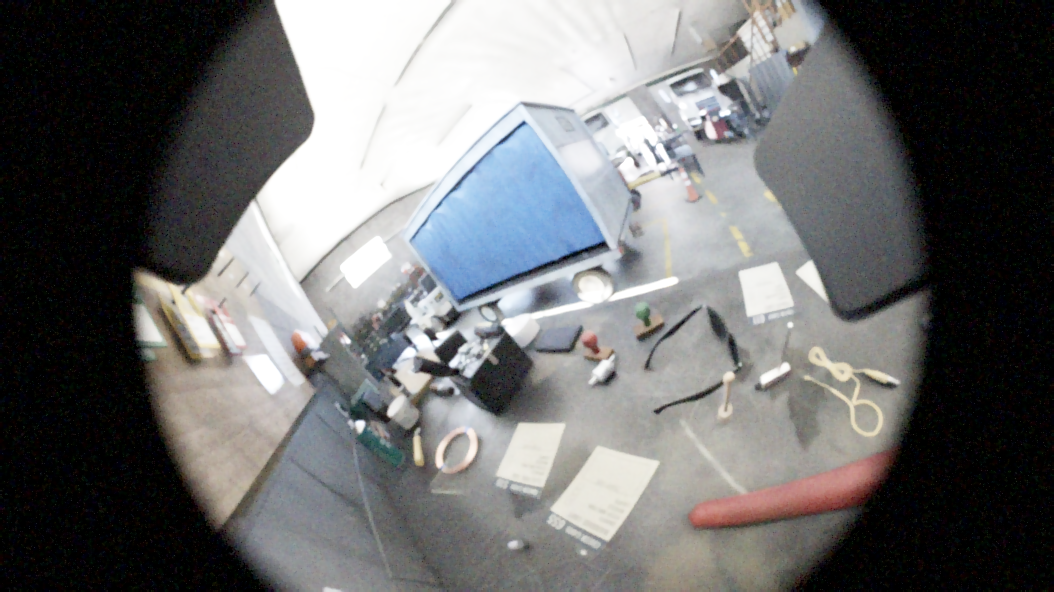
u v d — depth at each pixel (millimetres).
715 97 3690
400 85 2723
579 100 10181
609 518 159
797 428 79
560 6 2151
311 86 1022
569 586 82
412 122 4631
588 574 92
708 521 75
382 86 2338
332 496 149
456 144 8654
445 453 423
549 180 1697
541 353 574
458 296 3287
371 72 1764
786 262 232
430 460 418
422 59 2343
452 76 3663
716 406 201
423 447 477
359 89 1926
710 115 3662
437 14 1346
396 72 2239
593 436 299
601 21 2922
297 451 168
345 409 705
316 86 1100
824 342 100
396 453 447
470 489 300
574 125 2053
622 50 4957
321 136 2110
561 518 189
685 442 195
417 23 1335
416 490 331
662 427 239
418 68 2558
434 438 493
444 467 373
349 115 2333
